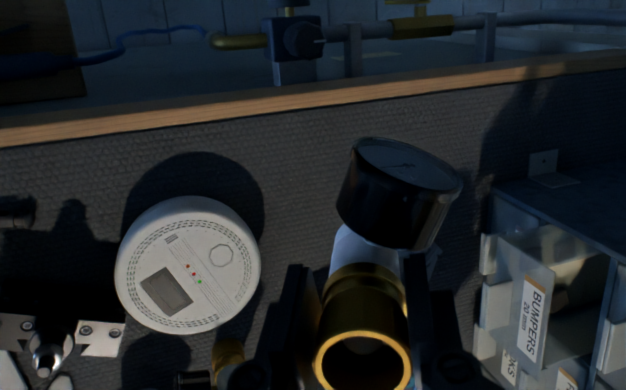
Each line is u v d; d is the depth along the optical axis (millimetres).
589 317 453
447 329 134
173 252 359
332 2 1261
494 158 470
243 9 1197
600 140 507
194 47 1040
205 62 757
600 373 388
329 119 402
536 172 490
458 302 521
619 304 366
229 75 605
